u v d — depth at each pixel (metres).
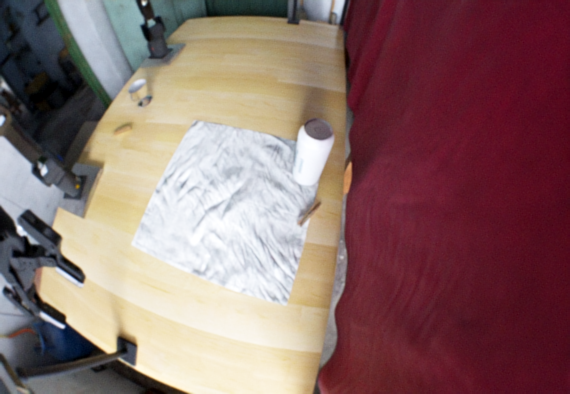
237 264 0.445
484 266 0.101
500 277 0.083
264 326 0.397
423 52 0.206
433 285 0.156
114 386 0.688
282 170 0.536
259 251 0.458
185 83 0.665
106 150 0.552
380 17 0.344
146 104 0.616
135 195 0.497
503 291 0.076
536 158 0.064
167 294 0.410
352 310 0.318
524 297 0.056
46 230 0.135
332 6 1.297
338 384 0.265
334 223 0.489
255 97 0.635
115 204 0.484
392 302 0.215
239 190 0.511
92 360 0.215
